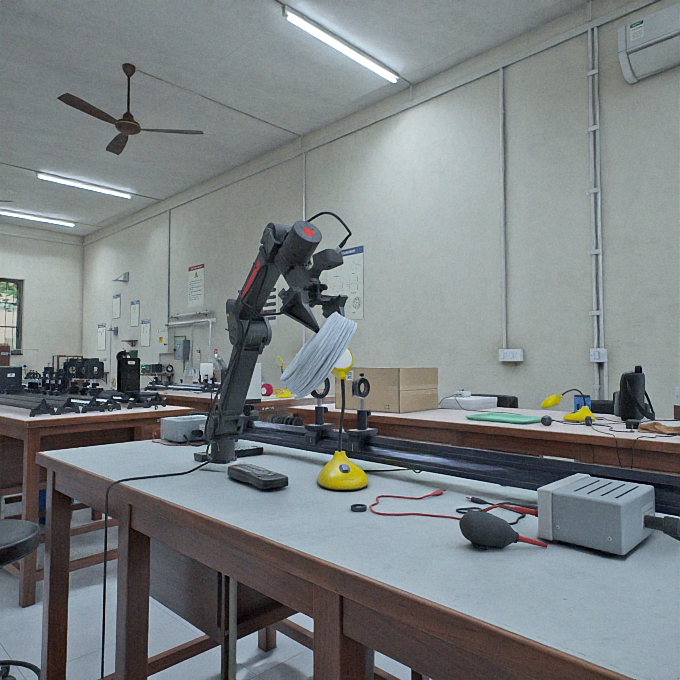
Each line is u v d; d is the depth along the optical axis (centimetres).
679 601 60.8
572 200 366.6
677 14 305.7
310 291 103.0
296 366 91.5
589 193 356.1
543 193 381.3
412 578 66.9
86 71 447.0
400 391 283.3
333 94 484.0
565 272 368.3
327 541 80.7
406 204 469.0
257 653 211.1
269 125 546.8
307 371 90.8
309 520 91.4
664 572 69.1
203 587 146.6
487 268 410.8
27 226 951.6
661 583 65.6
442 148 444.0
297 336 567.9
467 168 426.3
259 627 146.9
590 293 356.1
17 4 364.9
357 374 302.6
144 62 433.3
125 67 434.8
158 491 112.4
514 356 388.0
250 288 115.4
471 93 426.0
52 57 427.0
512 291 395.6
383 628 68.6
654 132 332.5
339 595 73.7
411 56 424.6
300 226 103.3
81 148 606.3
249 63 434.3
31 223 931.1
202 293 708.0
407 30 391.7
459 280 428.1
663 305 325.7
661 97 330.5
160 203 802.2
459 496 107.8
